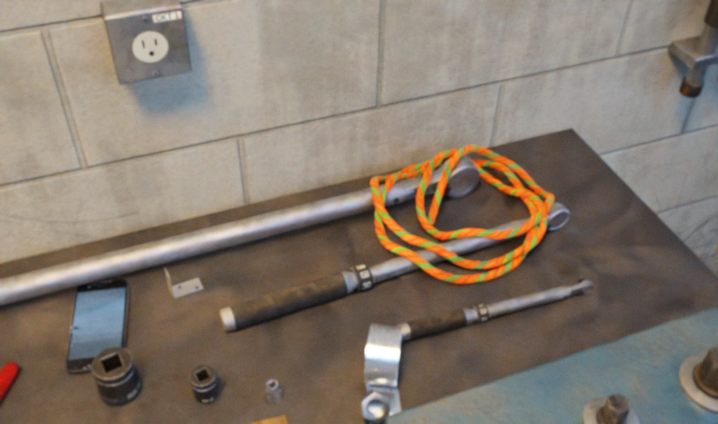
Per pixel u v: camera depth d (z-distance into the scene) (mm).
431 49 1048
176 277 990
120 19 809
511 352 912
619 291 988
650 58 1225
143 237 1043
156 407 846
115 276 989
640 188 1453
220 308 953
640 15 1154
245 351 905
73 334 910
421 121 1128
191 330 927
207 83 951
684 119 1363
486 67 1107
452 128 1162
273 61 966
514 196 1122
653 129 1349
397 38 1014
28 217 982
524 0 1052
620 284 997
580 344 923
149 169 1003
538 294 957
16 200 959
